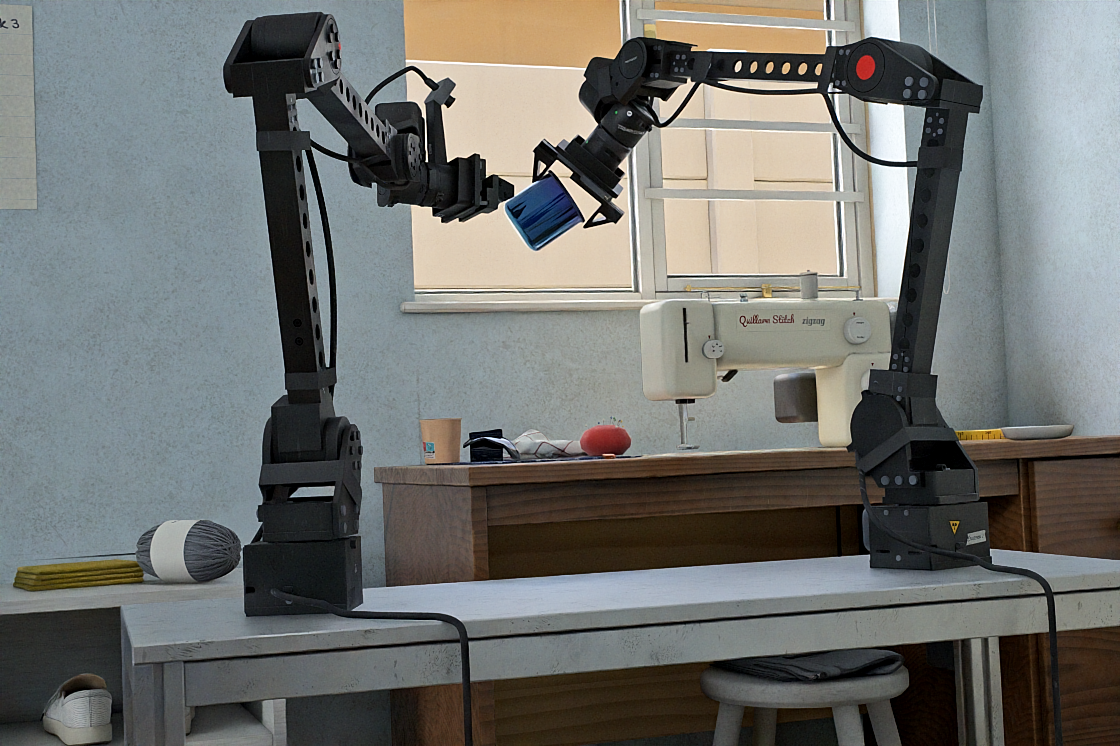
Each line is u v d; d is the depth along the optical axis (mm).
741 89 1877
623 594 1525
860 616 1467
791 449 2340
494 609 1434
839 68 1764
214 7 2375
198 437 2330
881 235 2857
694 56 1971
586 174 2087
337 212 2421
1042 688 2173
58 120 2289
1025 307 2765
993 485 2178
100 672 2230
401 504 2240
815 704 2091
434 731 2101
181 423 2323
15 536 2235
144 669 1276
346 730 2379
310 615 1451
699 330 2198
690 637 1417
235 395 2352
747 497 2048
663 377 2188
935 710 2399
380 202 2005
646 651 1404
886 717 2257
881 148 2850
